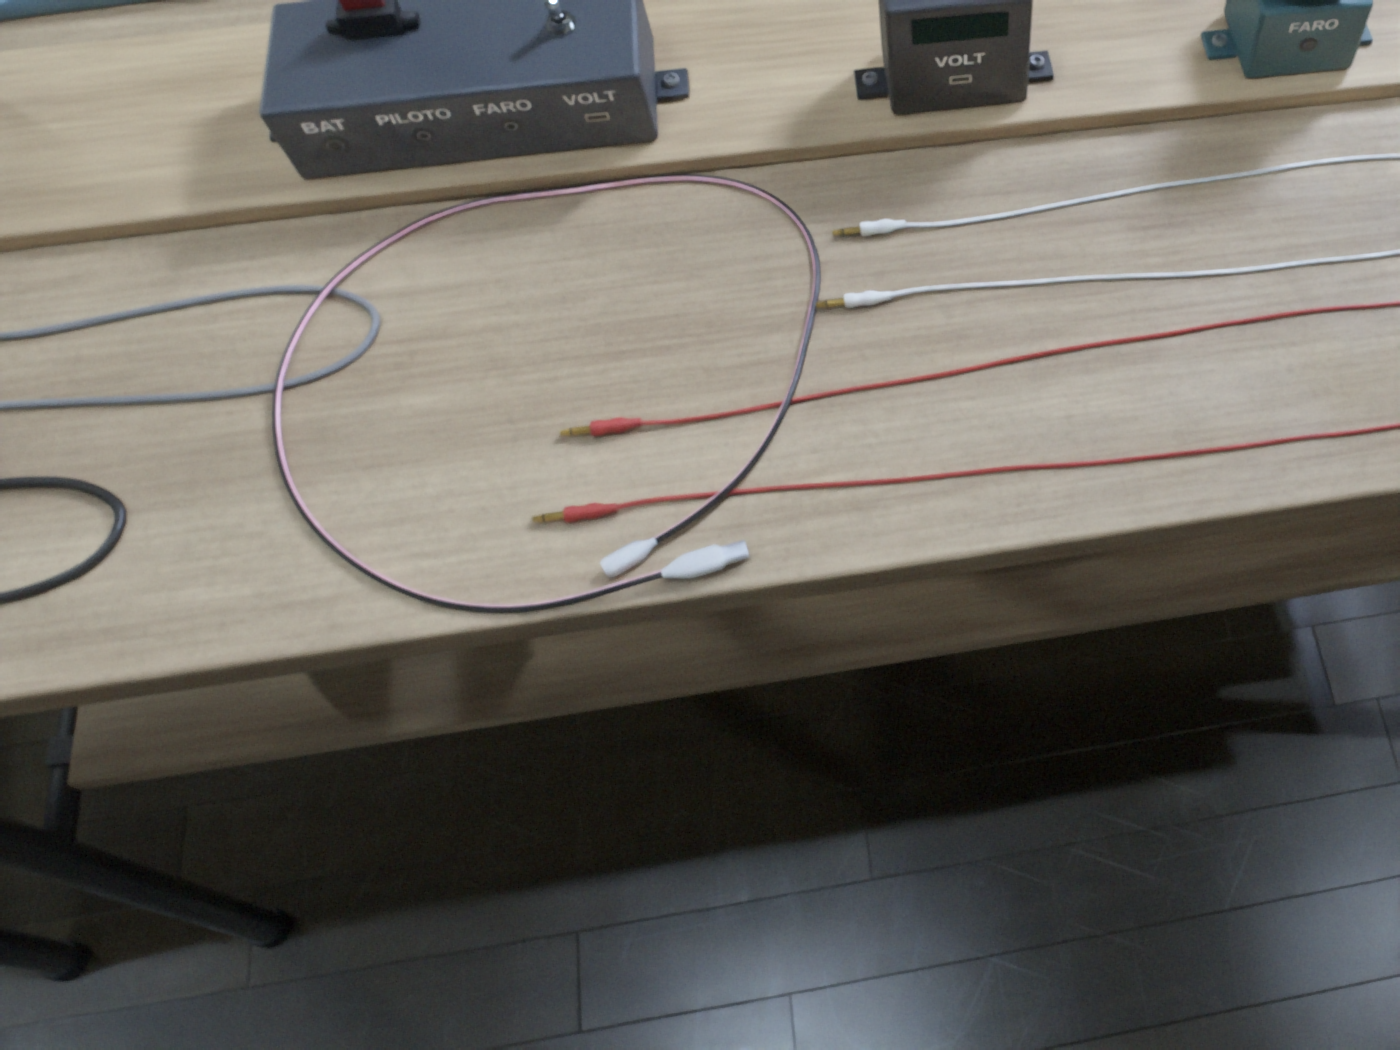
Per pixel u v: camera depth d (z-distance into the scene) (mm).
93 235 644
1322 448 638
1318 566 1040
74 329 625
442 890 1218
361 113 627
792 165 697
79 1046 1136
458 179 665
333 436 608
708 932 1217
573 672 963
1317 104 738
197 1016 1154
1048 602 1012
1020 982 1214
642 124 670
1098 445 631
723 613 991
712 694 1321
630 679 963
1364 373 659
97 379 613
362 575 577
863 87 704
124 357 620
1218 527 626
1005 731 1323
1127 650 1370
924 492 614
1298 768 1324
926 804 1284
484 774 1270
